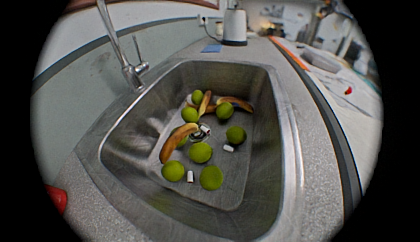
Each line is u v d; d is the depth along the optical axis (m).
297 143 0.139
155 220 0.088
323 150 0.123
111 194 0.104
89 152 0.152
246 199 0.201
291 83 0.261
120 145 0.218
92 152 0.153
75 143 0.171
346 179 0.106
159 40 0.410
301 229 0.059
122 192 0.109
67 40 0.102
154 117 0.331
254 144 0.300
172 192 0.233
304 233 0.056
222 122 0.397
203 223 0.108
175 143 0.271
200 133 0.368
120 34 0.236
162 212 0.100
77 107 0.174
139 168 0.267
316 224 0.057
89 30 0.143
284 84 0.258
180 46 0.578
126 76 0.241
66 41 0.101
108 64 0.237
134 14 0.246
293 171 0.113
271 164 0.159
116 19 0.200
